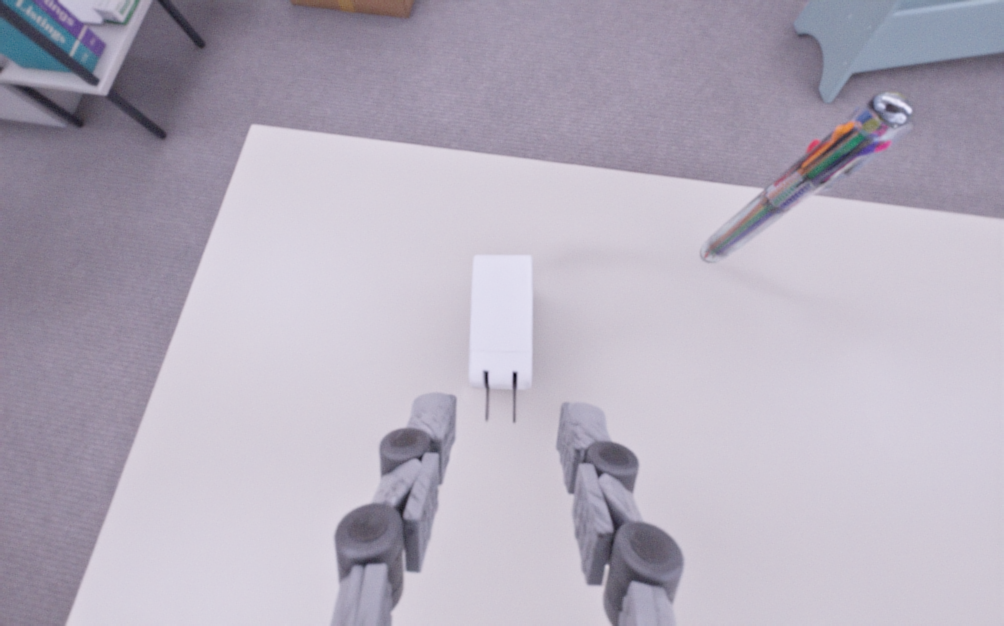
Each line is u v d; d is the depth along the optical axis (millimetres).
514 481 234
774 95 1140
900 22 961
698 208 271
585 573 88
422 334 258
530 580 221
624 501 90
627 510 87
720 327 250
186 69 1258
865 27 982
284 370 256
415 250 272
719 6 1224
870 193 1055
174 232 1120
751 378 242
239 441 247
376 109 1189
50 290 1093
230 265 276
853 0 1003
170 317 1059
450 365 252
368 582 69
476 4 1269
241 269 275
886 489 224
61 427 1001
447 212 278
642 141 1123
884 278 253
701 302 255
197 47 1277
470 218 276
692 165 1098
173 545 234
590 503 88
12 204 1166
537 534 227
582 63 1196
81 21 974
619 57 1195
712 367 245
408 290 266
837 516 222
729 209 269
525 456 237
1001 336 242
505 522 229
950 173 1059
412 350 256
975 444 228
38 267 1112
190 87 1240
